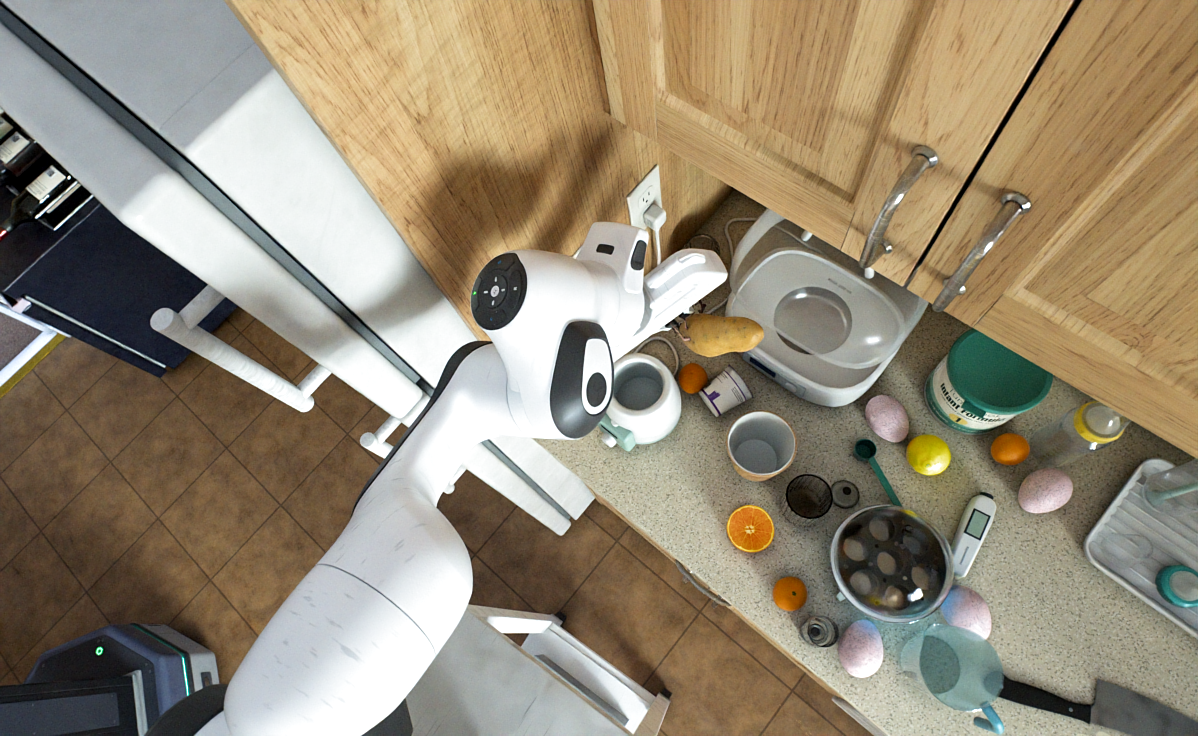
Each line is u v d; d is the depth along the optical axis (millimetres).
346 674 426
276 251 595
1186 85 360
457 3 543
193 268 531
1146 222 442
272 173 532
